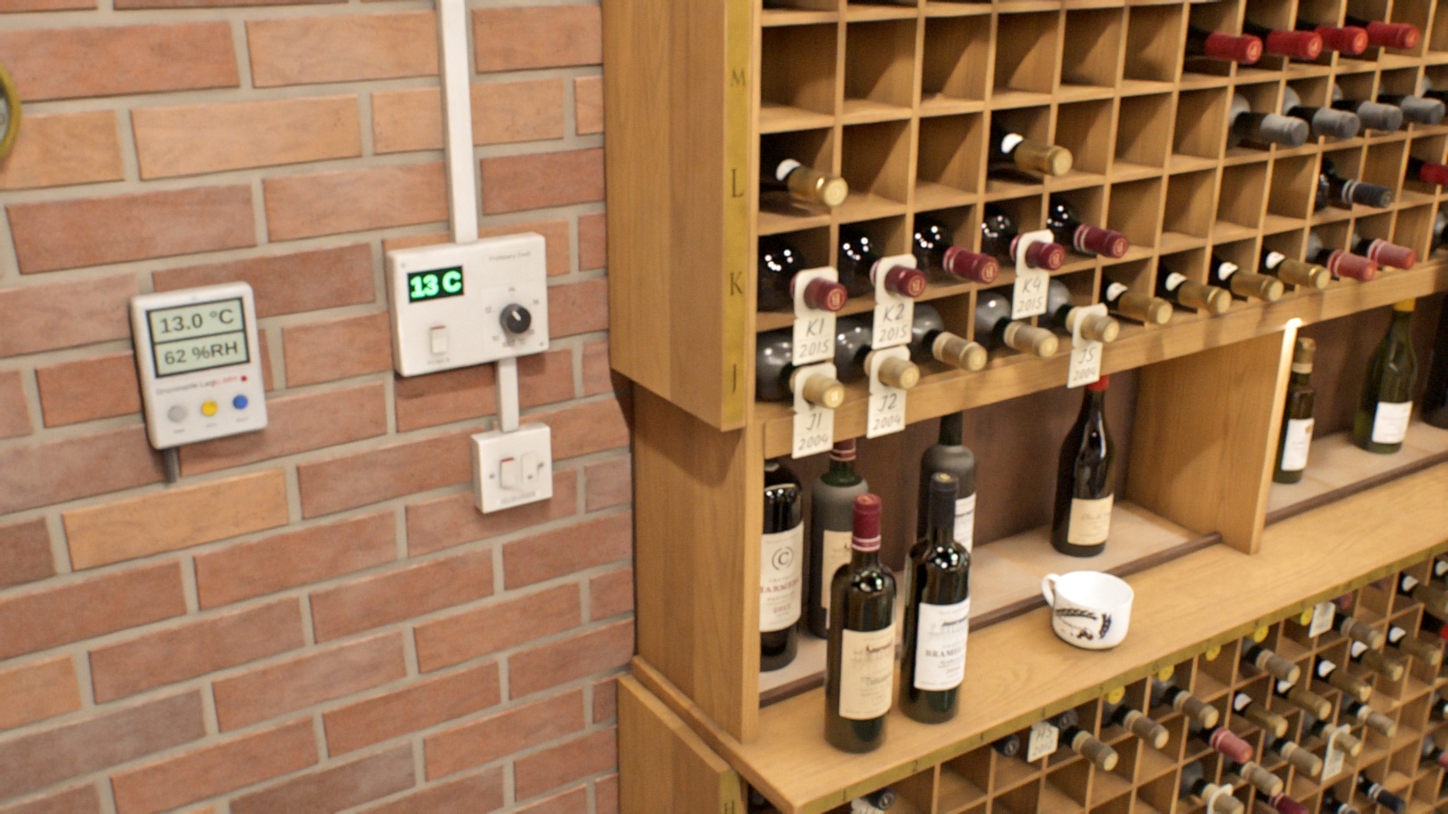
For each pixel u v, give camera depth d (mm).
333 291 1405
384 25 1350
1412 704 2531
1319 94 1801
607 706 1772
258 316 1372
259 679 1494
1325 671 2249
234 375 1348
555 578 1671
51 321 1268
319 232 1378
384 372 1467
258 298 1366
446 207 1443
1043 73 1529
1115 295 1687
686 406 1466
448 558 1576
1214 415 2032
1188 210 1766
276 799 1549
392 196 1407
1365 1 1829
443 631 1602
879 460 1886
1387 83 1929
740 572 1498
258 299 1366
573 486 1639
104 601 1373
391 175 1400
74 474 1321
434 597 1581
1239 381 1984
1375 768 2506
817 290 1349
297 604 1490
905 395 1486
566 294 1554
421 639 1589
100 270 1280
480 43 1408
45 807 1405
